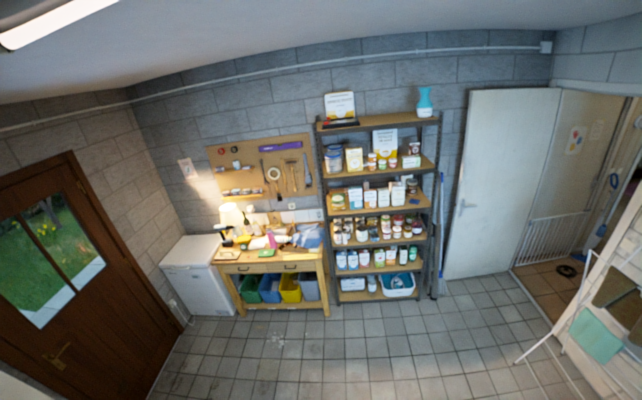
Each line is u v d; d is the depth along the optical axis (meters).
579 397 1.267
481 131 1.717
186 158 2.195
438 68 1.687
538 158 1.794
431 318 2.149
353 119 1.634
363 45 1.657
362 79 1.774
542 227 2.343
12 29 0.354
